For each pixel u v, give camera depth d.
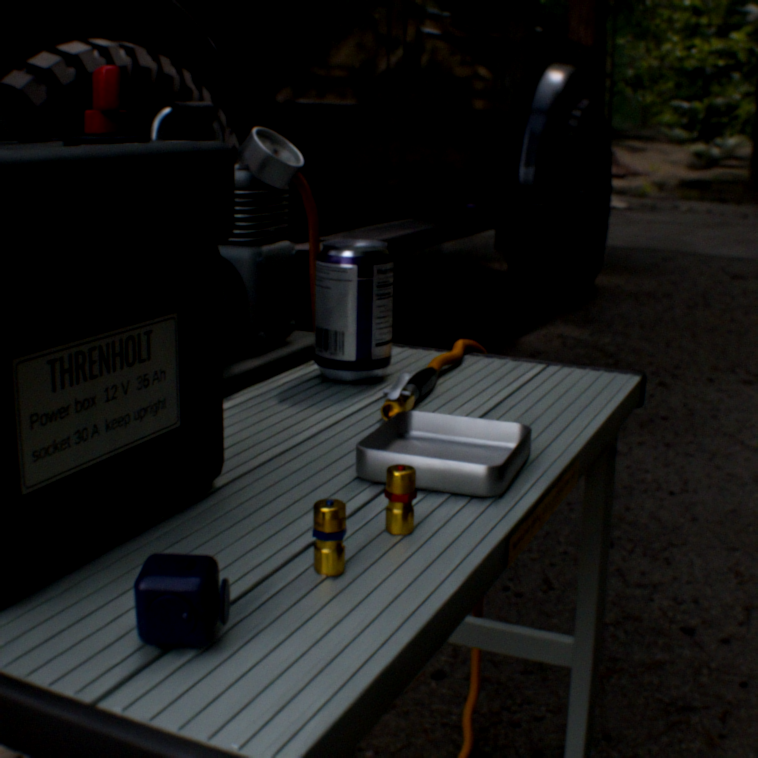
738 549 1.726
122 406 0.528
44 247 0.451
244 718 0.384
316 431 0.750
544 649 0.997
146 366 0.544
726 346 3.379
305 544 0.551
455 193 3.126
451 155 3.051
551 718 1.223
